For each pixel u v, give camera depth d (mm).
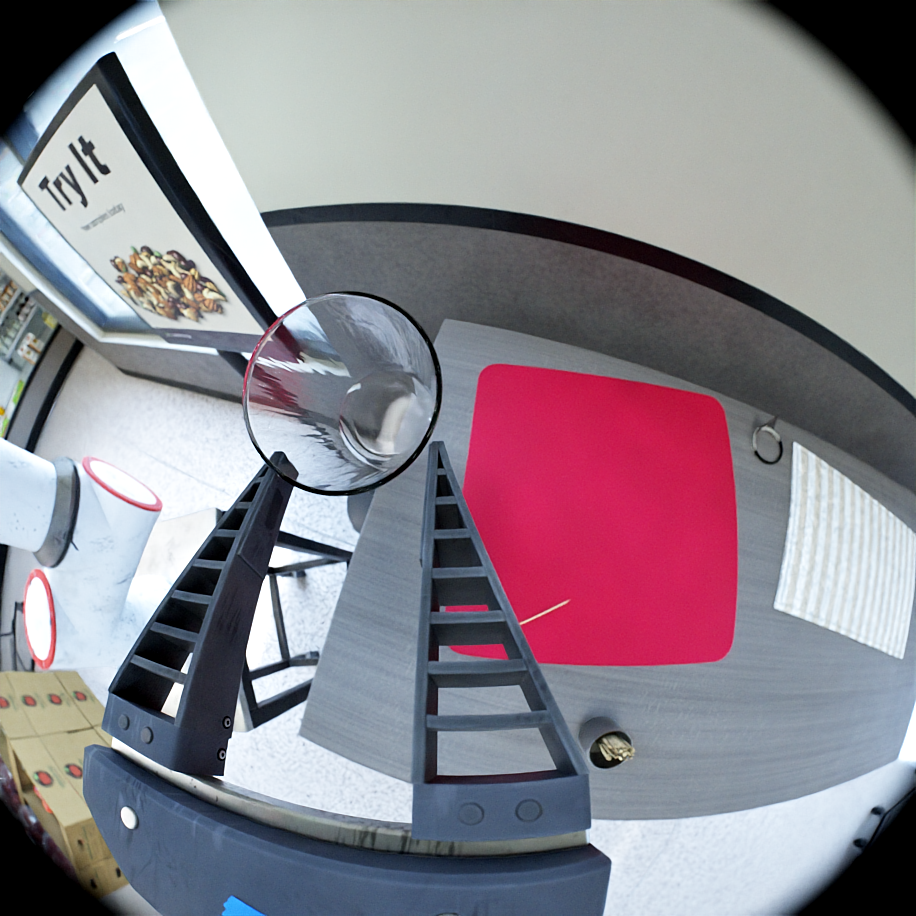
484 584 85
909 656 203
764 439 378
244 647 85
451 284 481
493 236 378
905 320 160
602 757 267
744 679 284
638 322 427
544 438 401
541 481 385
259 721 358
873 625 253
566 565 354
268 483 111
